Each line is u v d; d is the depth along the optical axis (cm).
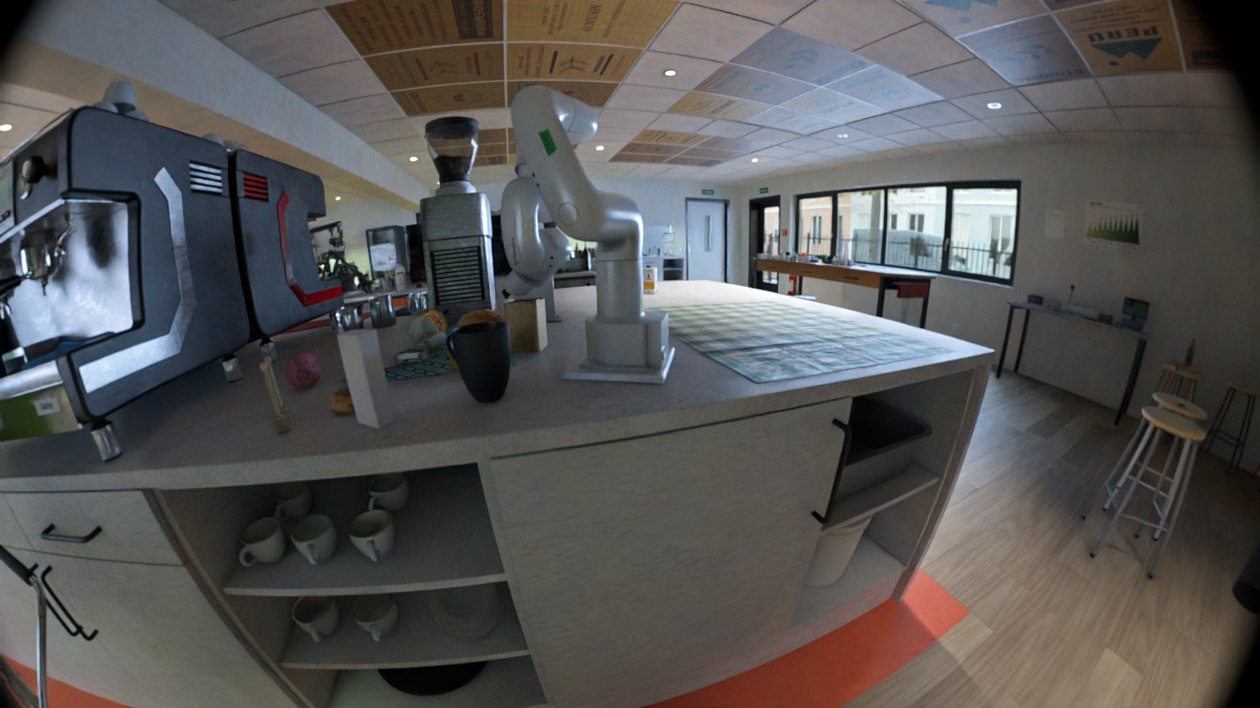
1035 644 67.3
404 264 643.8
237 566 49.2
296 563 53.2
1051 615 73.3
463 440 44.1
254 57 122.2
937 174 356.9
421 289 295.0
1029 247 266.6
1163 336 141.9
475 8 145.5
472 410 52.1
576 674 65.7
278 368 80.2
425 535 64.2
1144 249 147.9
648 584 61.0
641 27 180.2
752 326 97.0
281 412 47.3
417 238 286.8
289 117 177.8
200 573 40.7
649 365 62.3
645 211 760.2
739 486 58.9
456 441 43.9
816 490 65.1
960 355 68.7
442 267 110.3
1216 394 93.3
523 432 45.8
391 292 289.3
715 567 64.2
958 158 322.2
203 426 46.5
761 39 184.8
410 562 57.4
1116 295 183.5
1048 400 229.9
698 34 184.9
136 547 33.9
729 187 786.8
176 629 39.7
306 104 196.1
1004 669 65.3
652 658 69.9
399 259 613.5
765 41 186.7
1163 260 131.8
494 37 178.7
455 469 86.5
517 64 219.3
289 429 45.7
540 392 57.9
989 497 139.4
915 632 88.6
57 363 24.0
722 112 332.1
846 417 61.2
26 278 22.1
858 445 107.2
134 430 43.5
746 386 56.9
